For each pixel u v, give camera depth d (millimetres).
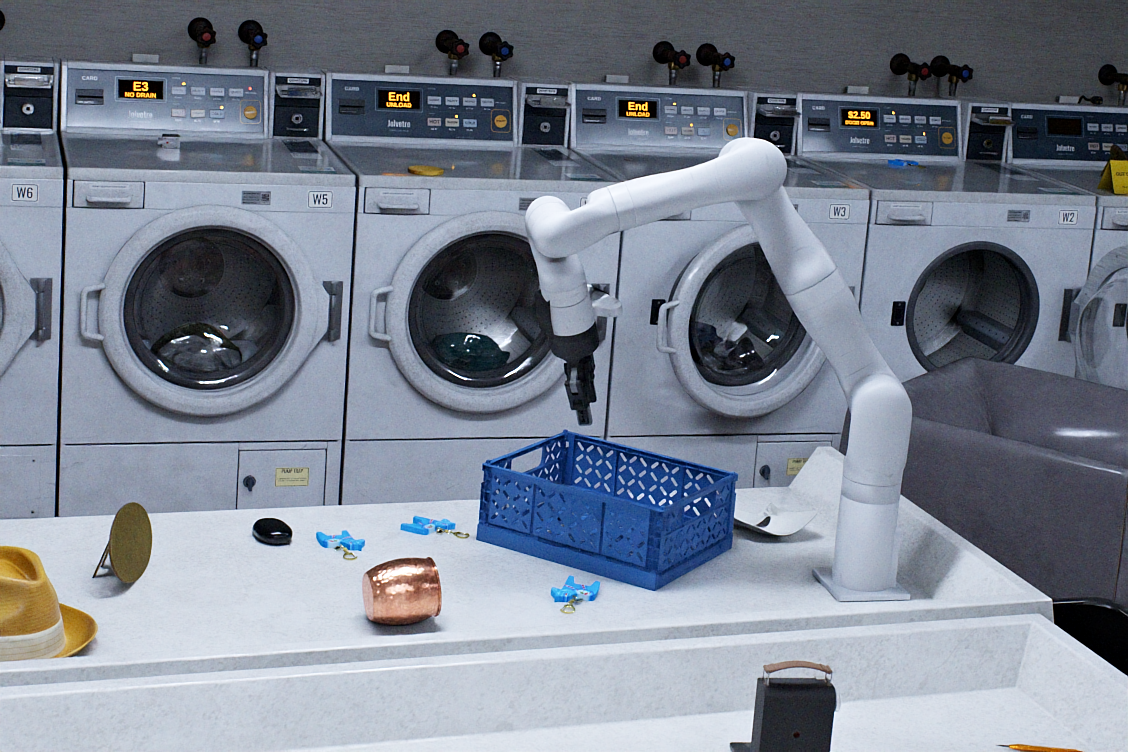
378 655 2546
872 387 3018
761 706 2325
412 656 2563
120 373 4754
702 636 2711
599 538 3068
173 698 2377
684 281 5034
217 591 2886
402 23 5773
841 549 3082
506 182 4990
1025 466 4391
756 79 6150
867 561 3064
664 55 5997
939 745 2578
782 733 2326
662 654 2609
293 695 2428
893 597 3073
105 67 5203
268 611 2829
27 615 2575
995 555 4451
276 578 2954
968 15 6326
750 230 5092
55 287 4702
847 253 5325
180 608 2813
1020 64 6420
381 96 5440
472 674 2513
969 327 5908
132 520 2937
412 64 5807
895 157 5914
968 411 4893
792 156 5789
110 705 2350
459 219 4936
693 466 3261
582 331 2990
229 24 5621
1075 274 5557
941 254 5418
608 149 5631
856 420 3026
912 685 2724
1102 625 3376
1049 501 4368
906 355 5452
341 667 2469
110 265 4707
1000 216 5444
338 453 5010
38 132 5125
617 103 5657
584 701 2555
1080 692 2673
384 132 5435
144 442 4849
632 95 5674
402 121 5453
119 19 5525
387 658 2551
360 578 2982
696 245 5190
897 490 3062
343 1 5706
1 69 5081
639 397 5228
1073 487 4335
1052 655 2751
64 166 4834
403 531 3196
